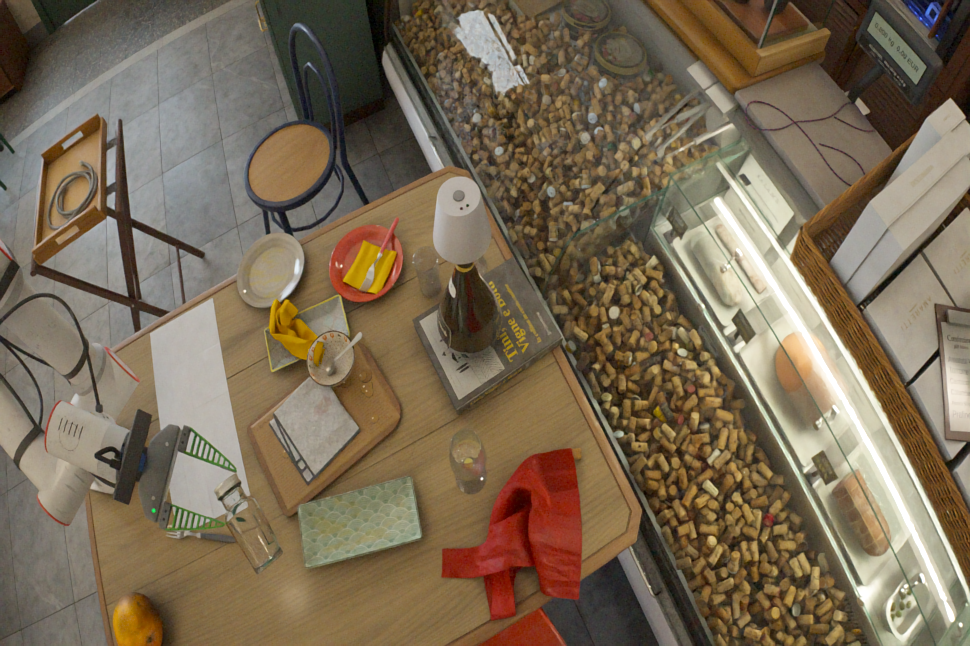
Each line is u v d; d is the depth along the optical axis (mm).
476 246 924
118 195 1471
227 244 2349
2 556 1698
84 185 1484
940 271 761
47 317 848
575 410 1218
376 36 2614
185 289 2252
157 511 715
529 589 1058
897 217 654
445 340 1186
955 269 754
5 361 2100
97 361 983
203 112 2742
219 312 1330
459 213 866
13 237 2436
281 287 1349
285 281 1357
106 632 982
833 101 1091
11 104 3004
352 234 1398
